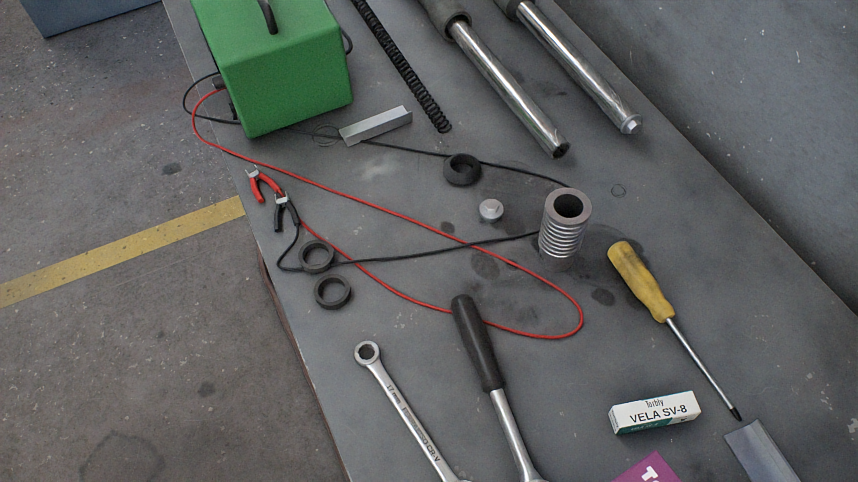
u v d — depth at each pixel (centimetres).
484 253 76.6
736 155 82.4
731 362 67.9
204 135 199.7
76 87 213.9
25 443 147.5
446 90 92.2
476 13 101.6
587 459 62.9
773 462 61.8
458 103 90.7
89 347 160.5
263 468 142.6
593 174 82.7
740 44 74.6
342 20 101.8
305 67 81.7
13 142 200.8
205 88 94.1
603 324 70.9
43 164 195.2
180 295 168.0
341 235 78.7
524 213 79.6
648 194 80.6
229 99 92.7
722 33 76.5
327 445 144.9
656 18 86.3
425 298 73.4
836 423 64.0
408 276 75.1
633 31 91.9
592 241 77.0
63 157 196.6
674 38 84.6
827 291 72.2
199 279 170.5
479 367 66.3
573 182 82.1
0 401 153.4
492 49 96.8
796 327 69.9
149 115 205.4
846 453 62.4
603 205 79.9
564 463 62.7
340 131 87.9
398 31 99.8
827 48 64.5
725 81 79.1
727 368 67.6
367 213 80.5
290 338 158.5
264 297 166.8
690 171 82.4
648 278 70.8
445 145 86.3
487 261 75.8
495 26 99.7
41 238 179.8
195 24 102.5
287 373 154.9
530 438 64.2
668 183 81.5
